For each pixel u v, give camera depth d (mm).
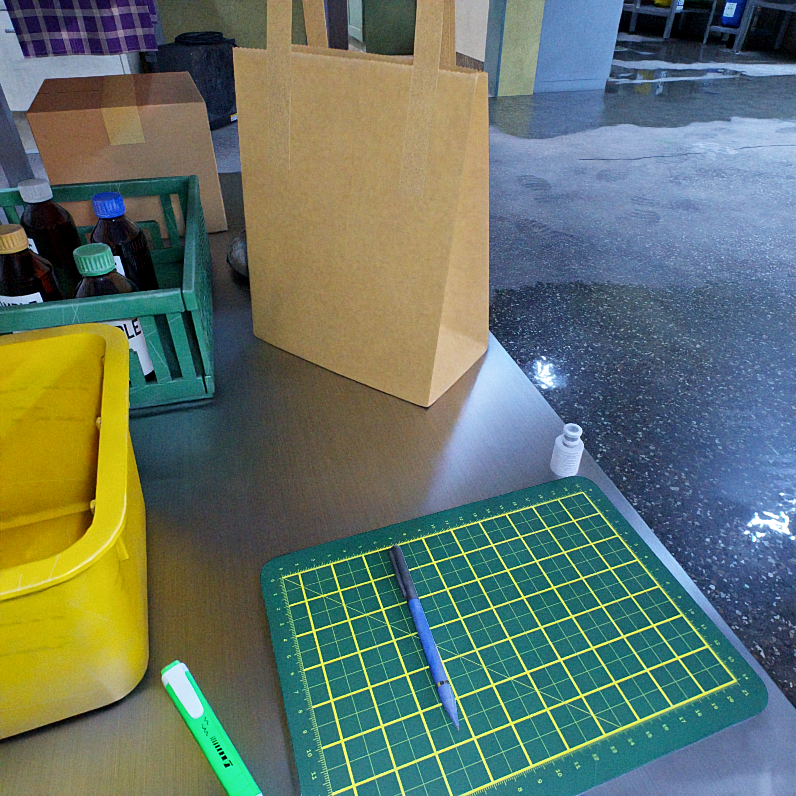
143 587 416
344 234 594
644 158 2127
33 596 283
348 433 586
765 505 806
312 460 555
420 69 496
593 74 3095
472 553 467
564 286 1321
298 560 461
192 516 500
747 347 1125
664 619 423
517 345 1125
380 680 386
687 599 436
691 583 450
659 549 476
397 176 541
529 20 2819
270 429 590
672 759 353
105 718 369
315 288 639
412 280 571
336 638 409
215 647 407
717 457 882
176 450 564
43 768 346
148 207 929
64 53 1097
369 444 573
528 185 1877
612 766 347
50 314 526
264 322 705
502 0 2738
